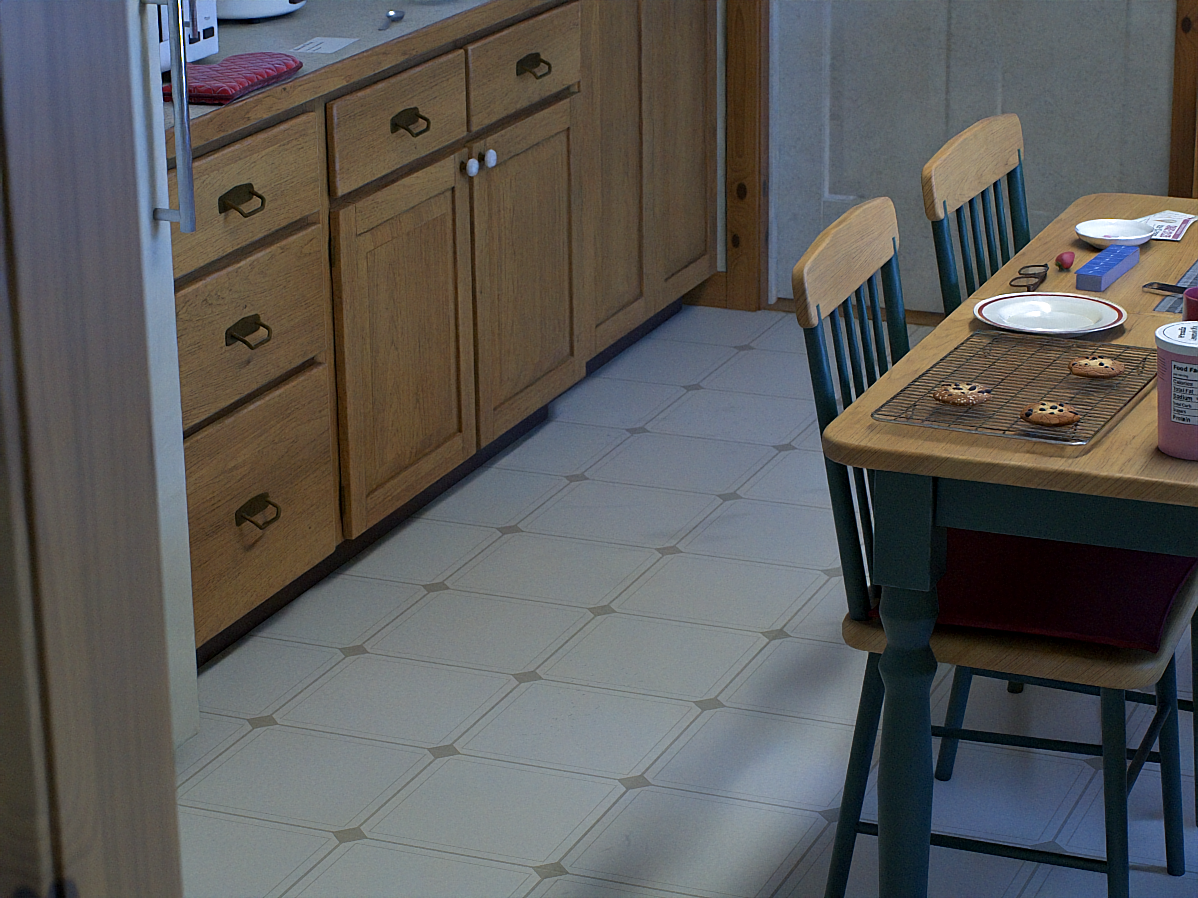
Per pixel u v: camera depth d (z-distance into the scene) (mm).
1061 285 4043
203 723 4565
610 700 4626
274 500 4743
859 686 4663
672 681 4694
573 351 5822
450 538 5329
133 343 1702
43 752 1670
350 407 4954
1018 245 4398
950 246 4095
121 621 1723
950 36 6435
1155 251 4206
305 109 4740
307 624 4946
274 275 4662
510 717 4570
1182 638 4830
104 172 1653
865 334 3792
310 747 4474
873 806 4250
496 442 5762
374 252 4976
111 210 1664
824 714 4562
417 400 5193
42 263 1606
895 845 3613
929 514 3463
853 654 4787
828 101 6595
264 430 4687
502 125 5445
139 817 1766
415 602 5034
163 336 4199
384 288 5026
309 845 4158
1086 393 3581
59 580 1656
